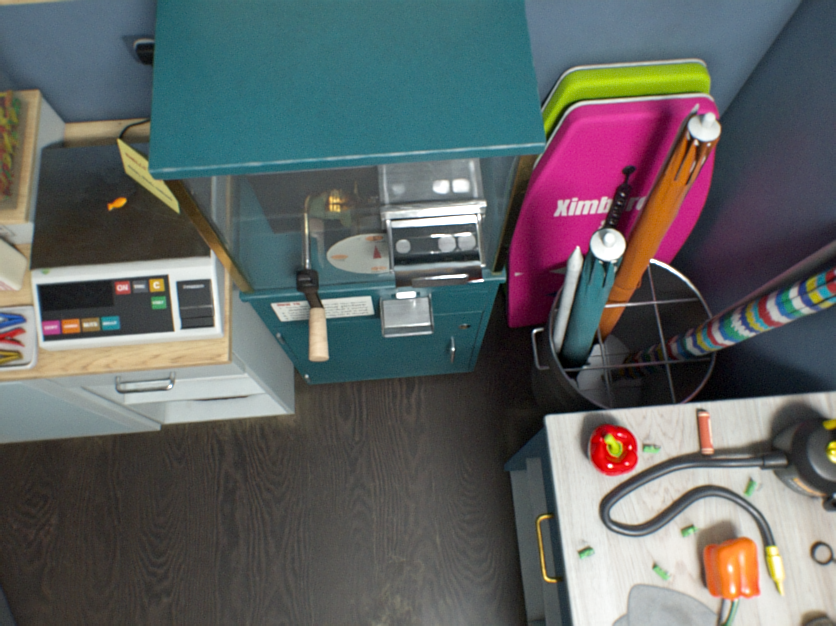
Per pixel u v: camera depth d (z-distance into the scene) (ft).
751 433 4.112
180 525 6.735
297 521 6.755
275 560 6.642
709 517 3.960
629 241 5.179
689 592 3.834
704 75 4.796
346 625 6.467
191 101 3.026
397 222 3.581
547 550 5.392
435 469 6.921
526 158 3.107
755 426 4.125
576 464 4.048
